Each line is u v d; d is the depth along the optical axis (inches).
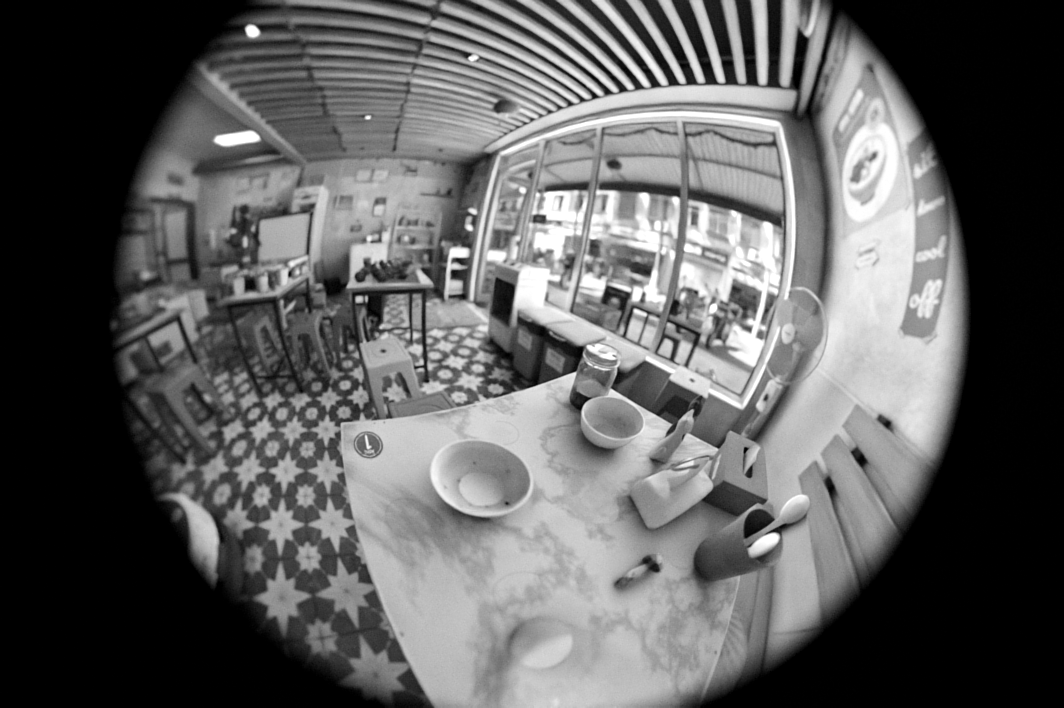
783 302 17.73
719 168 51.44
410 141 77.00
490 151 106.90
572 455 11.64
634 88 29.65
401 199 119.99
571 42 19.66
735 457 6.53
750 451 6.21
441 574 2.16
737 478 4.83
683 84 18.35
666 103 29.98
